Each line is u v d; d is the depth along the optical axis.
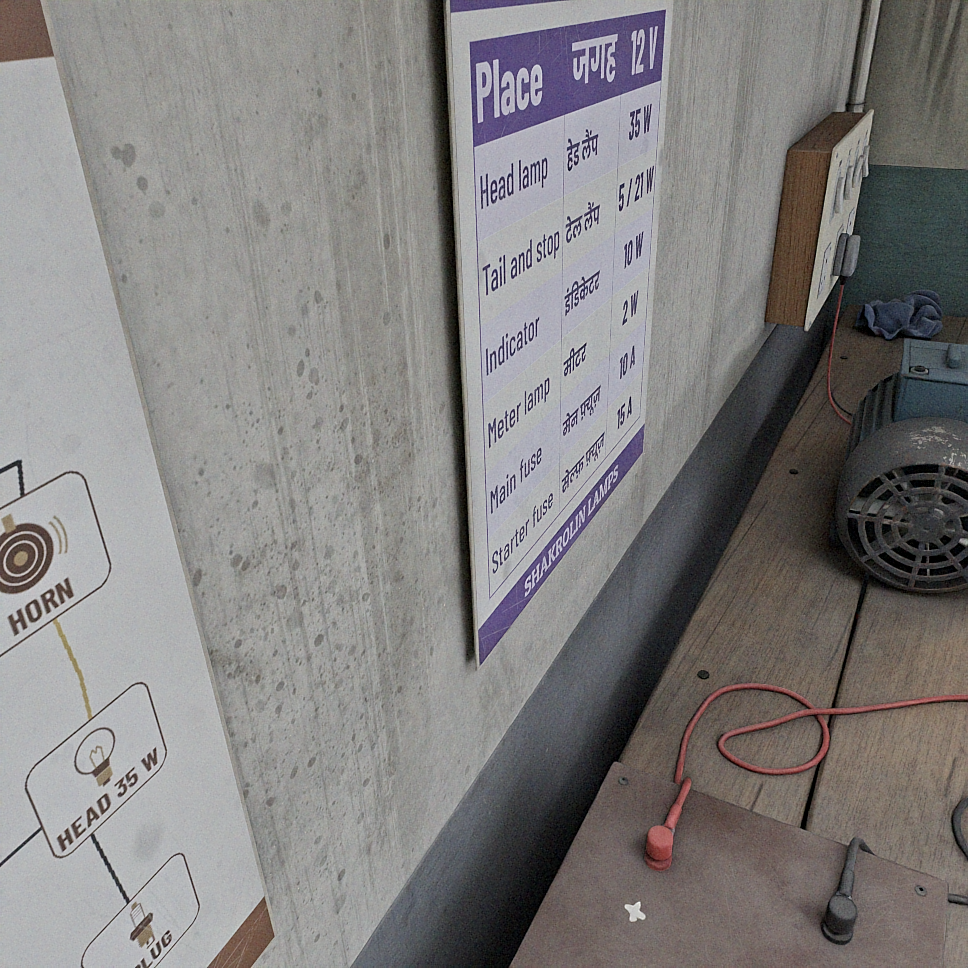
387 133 0.299
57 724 0.217
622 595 0.714
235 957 0.309
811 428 1.149
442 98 0.325
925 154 1.424
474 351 0.373
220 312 0.247
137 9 0.203
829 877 0.504
